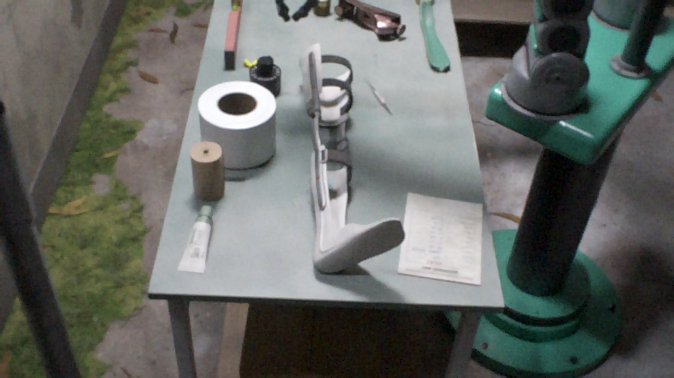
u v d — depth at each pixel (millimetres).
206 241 1443
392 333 2064
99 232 2506
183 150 1642
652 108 3117
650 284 2465
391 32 1955
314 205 1496
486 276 1438
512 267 2230
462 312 1477
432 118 1759
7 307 2242
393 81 1851
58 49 2598
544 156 1955
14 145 783
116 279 2367
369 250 1372
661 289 2452
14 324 2240
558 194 1966
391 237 1348
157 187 2665
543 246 2093
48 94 2521
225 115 1556
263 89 1624
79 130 2855
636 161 2883
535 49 1552
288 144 1672
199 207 1527
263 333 1750
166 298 1384
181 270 1412
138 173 2709
